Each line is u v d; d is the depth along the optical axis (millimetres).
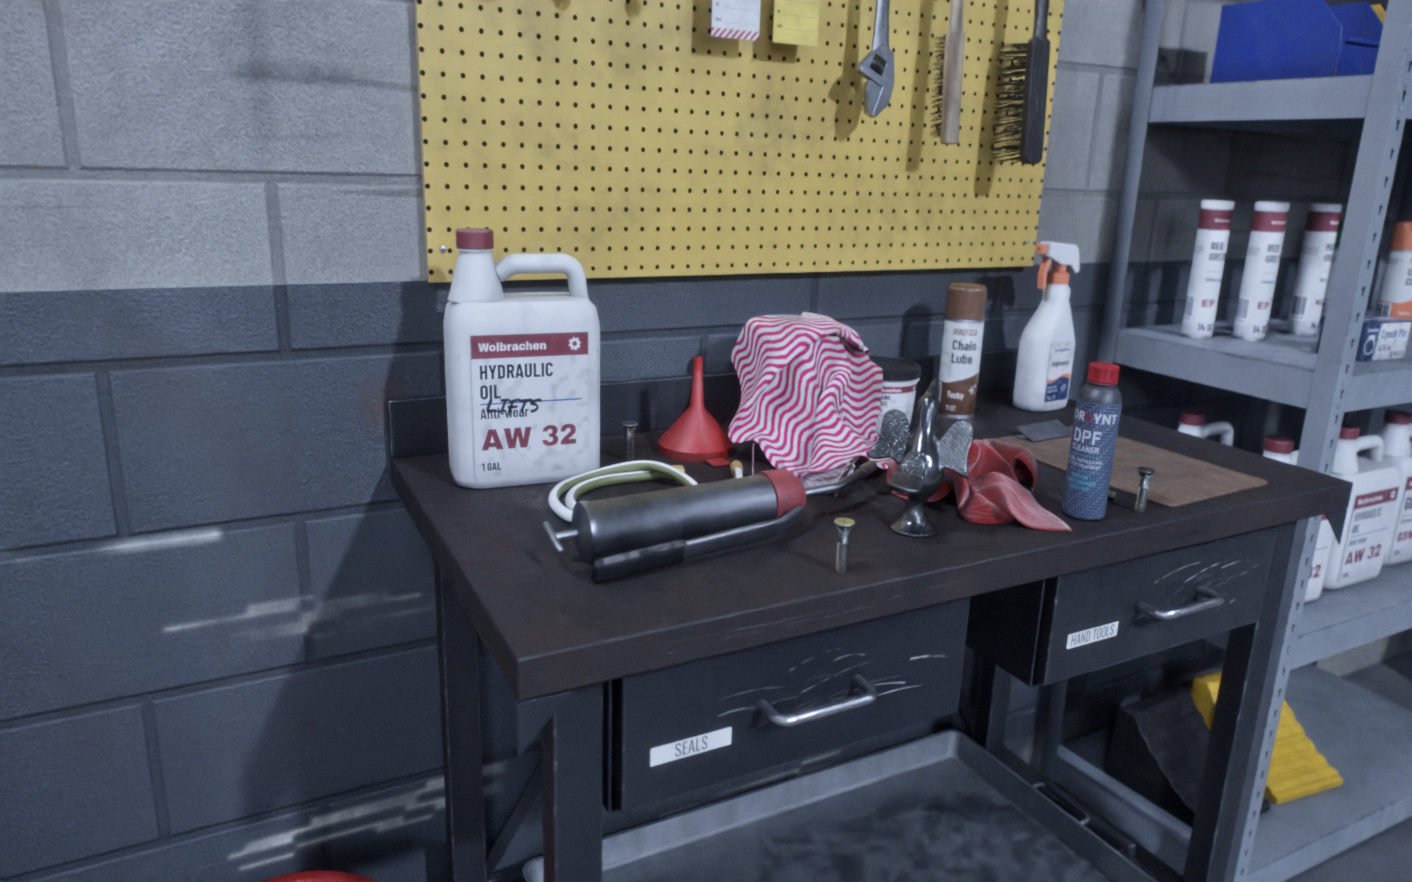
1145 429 1572
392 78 1192
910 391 1480
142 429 1158
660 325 1446
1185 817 1901
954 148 1594
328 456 1268
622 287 1403
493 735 1486
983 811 1740
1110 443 1123
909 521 1090
